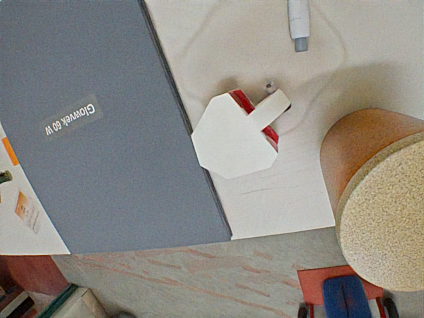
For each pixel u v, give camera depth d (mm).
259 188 266
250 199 274
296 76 217
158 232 310
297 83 219
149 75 237
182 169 265
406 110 199
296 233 1083
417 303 1032
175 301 1505
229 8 212
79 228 357
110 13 224
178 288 1447
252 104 232
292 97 224
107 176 300
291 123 233
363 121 159
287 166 249
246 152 192
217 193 284
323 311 1205
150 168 277
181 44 235
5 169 395
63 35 247
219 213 273
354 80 204
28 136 320
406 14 172
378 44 188
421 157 96
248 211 281
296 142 238
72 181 323
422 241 108
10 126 325
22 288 2269
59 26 245
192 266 1341
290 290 1211
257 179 263
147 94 245
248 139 188
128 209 311
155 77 236
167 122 250
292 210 264
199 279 1364
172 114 245
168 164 268
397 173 101
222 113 186
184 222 292
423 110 194
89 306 1705
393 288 121
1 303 2071
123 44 233
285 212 268
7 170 391
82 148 296
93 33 237
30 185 385
